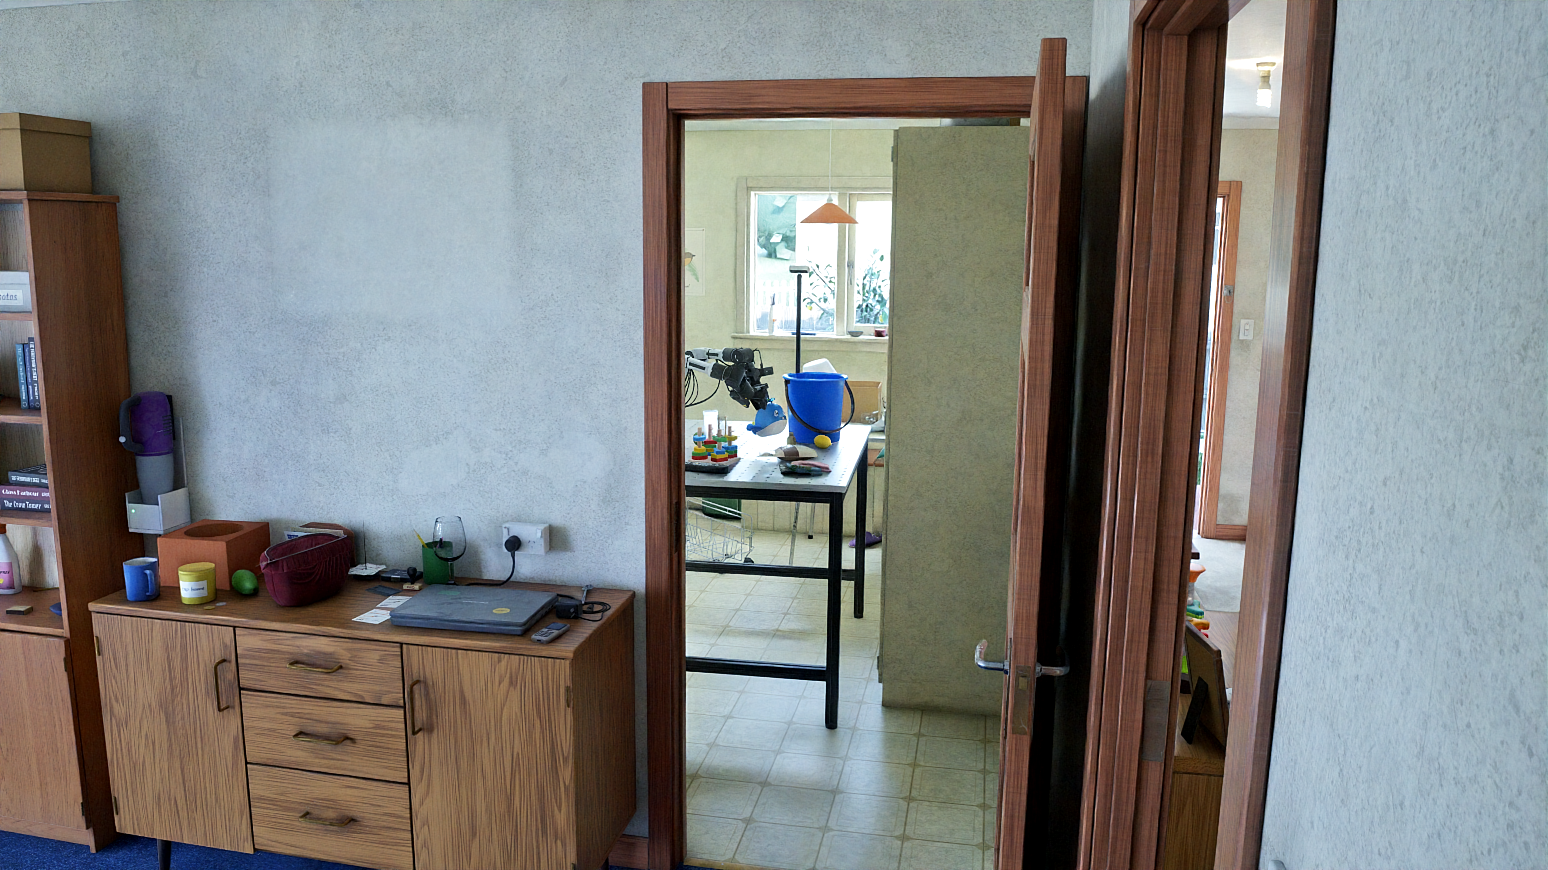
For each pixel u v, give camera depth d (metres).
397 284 2.842
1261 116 5.944
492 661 2.456
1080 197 2.463
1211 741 1.899
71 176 2.862
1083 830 1.749
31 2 2.918
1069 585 2.429
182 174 2.916
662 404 2.734
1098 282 2.074
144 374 3.040
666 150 2.632
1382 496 0.555
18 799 2.958
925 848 3.077
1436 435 0.490
